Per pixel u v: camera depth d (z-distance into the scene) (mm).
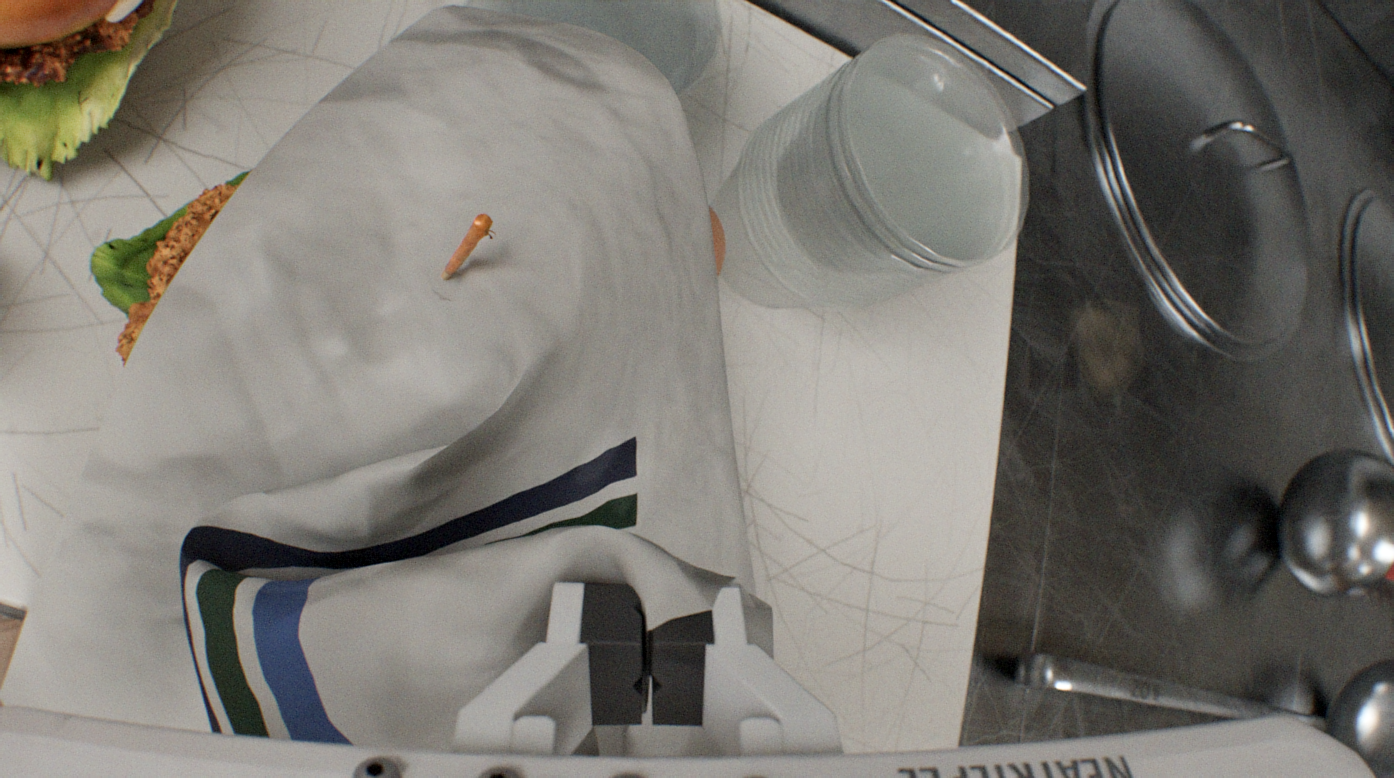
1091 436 487
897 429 405
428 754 116
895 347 412
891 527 396
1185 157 542
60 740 107
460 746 126
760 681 142
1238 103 591
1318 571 515
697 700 155
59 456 251
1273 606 559
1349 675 606
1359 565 495
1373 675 579
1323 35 761
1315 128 705
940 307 429
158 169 278
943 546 408
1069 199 508
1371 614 635
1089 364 495
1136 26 556
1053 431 472
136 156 274
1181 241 535
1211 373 554
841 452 389
